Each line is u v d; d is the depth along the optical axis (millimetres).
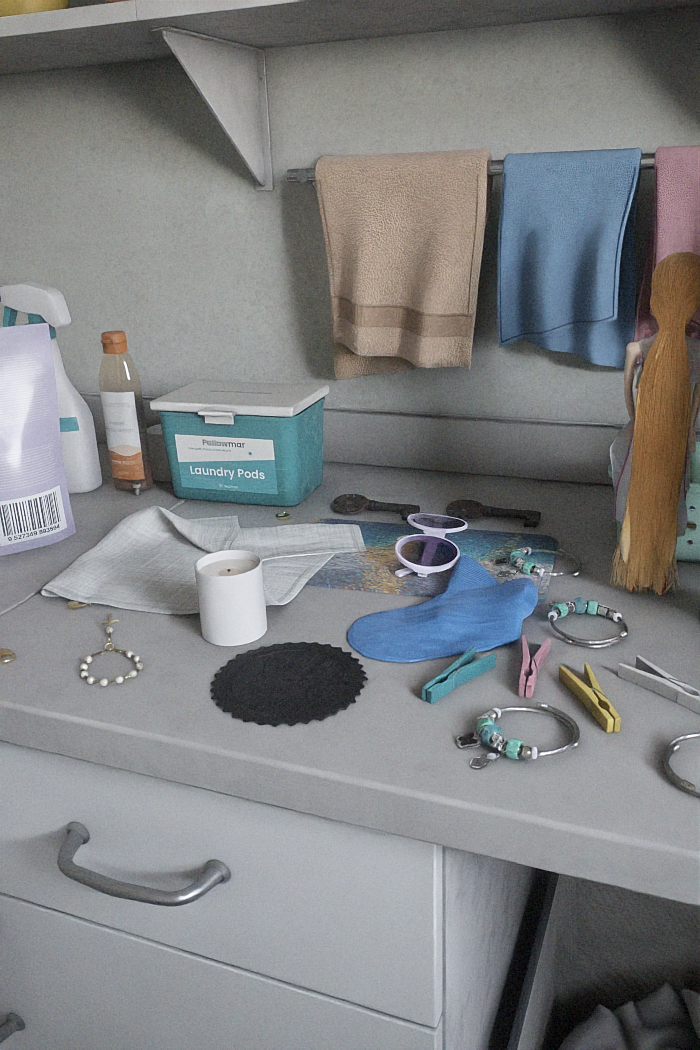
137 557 907
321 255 1111
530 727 608
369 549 903
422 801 547
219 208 1139
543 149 974
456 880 639
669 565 764
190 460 1042
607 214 893
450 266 953
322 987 665
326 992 665
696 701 614
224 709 639
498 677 669
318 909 636
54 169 1207
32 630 769
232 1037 728
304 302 1142
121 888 642
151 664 706
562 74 942
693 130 916
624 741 589
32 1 935
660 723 606
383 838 590
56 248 1251
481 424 1096
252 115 1055
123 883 645
